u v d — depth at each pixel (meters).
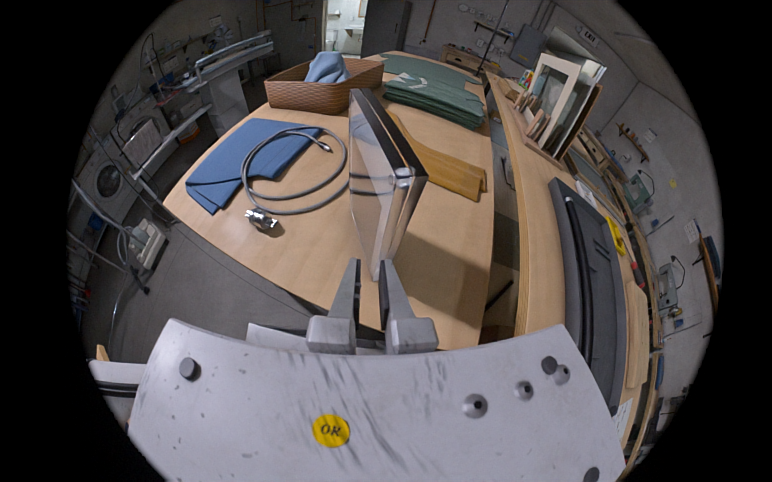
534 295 0.219
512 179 1.301
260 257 0.260
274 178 0.329
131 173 0.431
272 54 2.071
